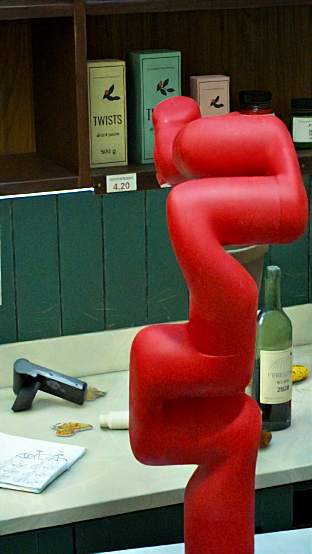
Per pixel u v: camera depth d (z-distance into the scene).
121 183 2.443
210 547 1.797
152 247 2.802
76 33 2.353
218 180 1.668
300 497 3.086
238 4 2.448
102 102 2.463
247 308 1.662
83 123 2.397
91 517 2.229
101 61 2.460
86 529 2.236
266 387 2.483
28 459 2.359
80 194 2.718
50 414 2.610
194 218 1.633
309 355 2.915
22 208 2.682
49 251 2.724
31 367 2.622
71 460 2.373
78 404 2.655
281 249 2.911
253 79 2.795
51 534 2.215
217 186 1.657
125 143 2.499
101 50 2.664
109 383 2.771
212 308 1.654
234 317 1.659
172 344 1.696
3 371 2.744
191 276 1.646
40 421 2.576
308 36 2.815
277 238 1.671
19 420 2.583
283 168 1.691
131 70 2.508
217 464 1.773
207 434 1.750
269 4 2.470
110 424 2.515
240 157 1.728
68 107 2.432
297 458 2.383
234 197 1.649
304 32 2.810
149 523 2.276
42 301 2.745
